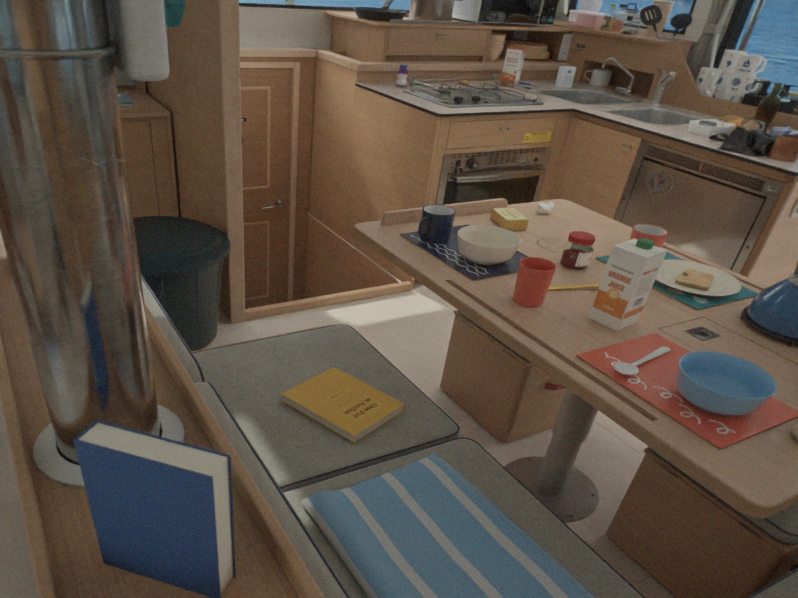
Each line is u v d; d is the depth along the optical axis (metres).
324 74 3.163
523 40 3.673
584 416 1.654
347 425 1.409
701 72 2.889
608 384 1.147
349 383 1.547
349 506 1.207
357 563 1.090
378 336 2.556
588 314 1.377
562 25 3.398
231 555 0.552
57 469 0.665
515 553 1.145
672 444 1.012
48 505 0.630
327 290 3.705
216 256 2.164
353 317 2.675
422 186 2.677
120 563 0.567
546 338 1.274
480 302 1.404
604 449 2.048
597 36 3.268
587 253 1.548
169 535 0.519
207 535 0.503
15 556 1.542
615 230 1.843
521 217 1.785
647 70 3.077
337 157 3.246
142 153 2.622
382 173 2.919
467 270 1.518
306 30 3.248
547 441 2.063
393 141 2.784
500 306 1.380
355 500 1.230
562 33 3.383
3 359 0.794
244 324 2.562
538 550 1.159
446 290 1.430
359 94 2.931
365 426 1.411
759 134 2.301
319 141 3.373
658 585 1.604
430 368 2.382
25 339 0.880
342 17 3.102
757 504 0.910
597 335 1.300
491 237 1.620
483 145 2.670
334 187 3.349
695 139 2.399
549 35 3.508
